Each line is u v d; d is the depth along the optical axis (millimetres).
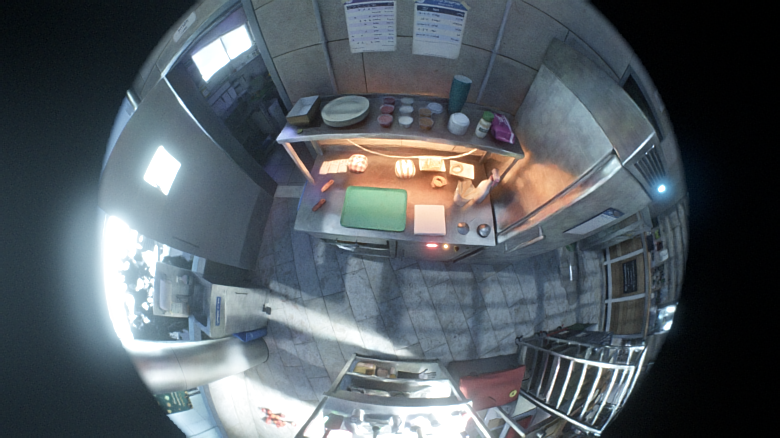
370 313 1611
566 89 307
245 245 1567
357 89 758
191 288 806
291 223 1950
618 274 1210
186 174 728
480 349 1435
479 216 991
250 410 950
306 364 1382
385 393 901
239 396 926
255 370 1267
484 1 230
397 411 629
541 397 1019
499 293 1642
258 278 1706
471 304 1618
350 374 1007
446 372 1105
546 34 242
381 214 997
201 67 719
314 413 473
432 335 1522
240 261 1478
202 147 835
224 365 720
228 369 741
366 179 1084
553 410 423
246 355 1049
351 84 727
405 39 487
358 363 1292
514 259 1371
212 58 801
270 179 1969
